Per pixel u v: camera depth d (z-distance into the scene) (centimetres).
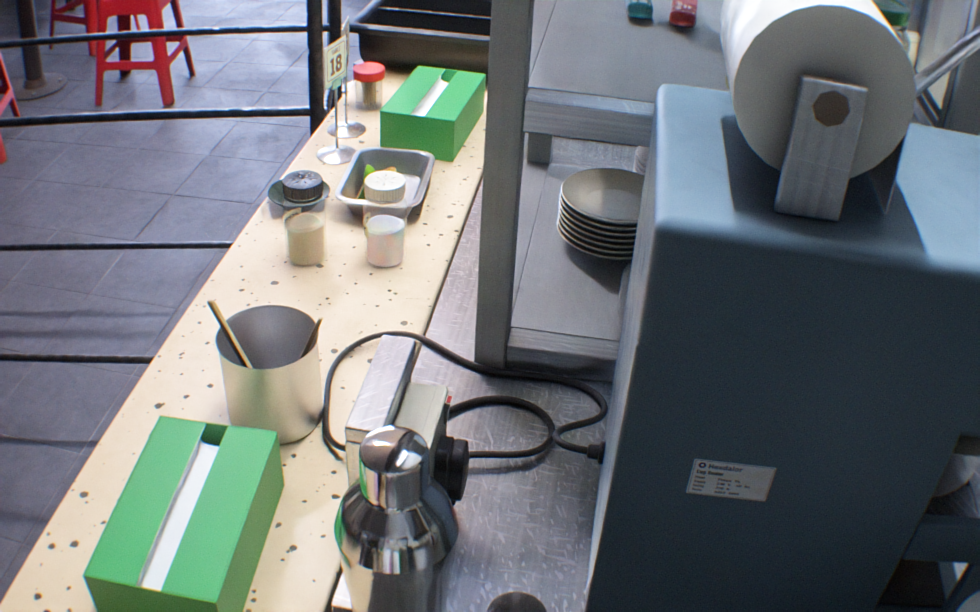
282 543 82.5
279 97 373.3
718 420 58.8
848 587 65.8
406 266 120.8
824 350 54.6
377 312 112.4
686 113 64.5
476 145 150.4
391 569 60.0
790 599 67.4
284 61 406.7
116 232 284.0
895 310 52.3
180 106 364.3
